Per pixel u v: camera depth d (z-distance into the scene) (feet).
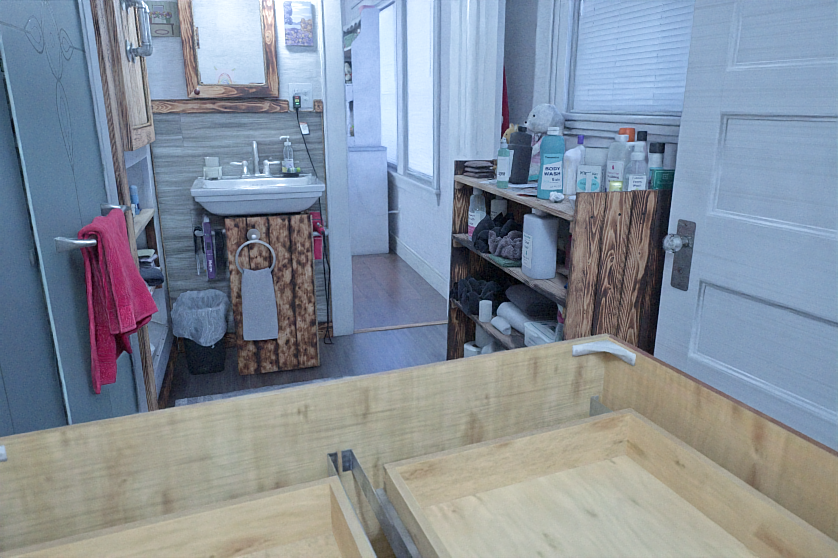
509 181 7.364
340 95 10.120
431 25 13.088
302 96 9.982
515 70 9.286
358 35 15.712
